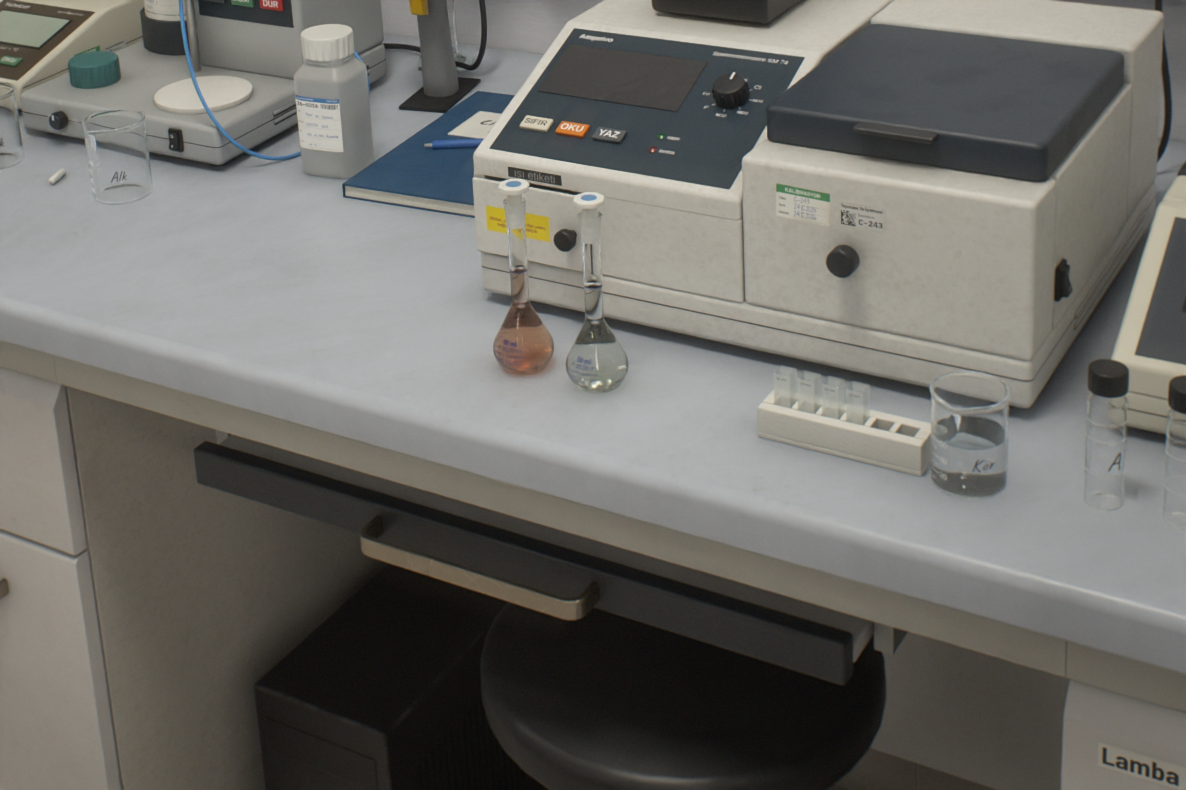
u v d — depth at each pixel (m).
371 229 1.730
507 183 1.414
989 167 1.323
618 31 1.609
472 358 1.474
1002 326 1.313
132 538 1.797
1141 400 1.283
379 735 1.857
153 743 1.856
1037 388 1.330
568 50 1.603
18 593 1.796
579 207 1.370
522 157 1.508
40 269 1.693
